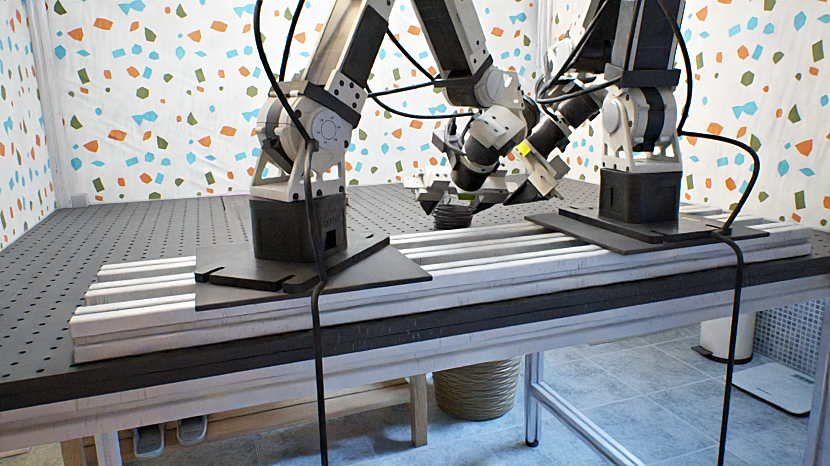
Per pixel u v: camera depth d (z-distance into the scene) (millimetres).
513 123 876
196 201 1349
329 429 1974
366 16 639
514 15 1601
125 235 1017
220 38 1360
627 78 749
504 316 646
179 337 541
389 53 1503
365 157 1534
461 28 759
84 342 520
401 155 1567
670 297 724
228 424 1756
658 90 774
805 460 959
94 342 523
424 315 617
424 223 1066
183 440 1644
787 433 1899
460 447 1858
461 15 752
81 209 1276
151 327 532
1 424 511
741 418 1991
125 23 1289
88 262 849
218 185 1422
